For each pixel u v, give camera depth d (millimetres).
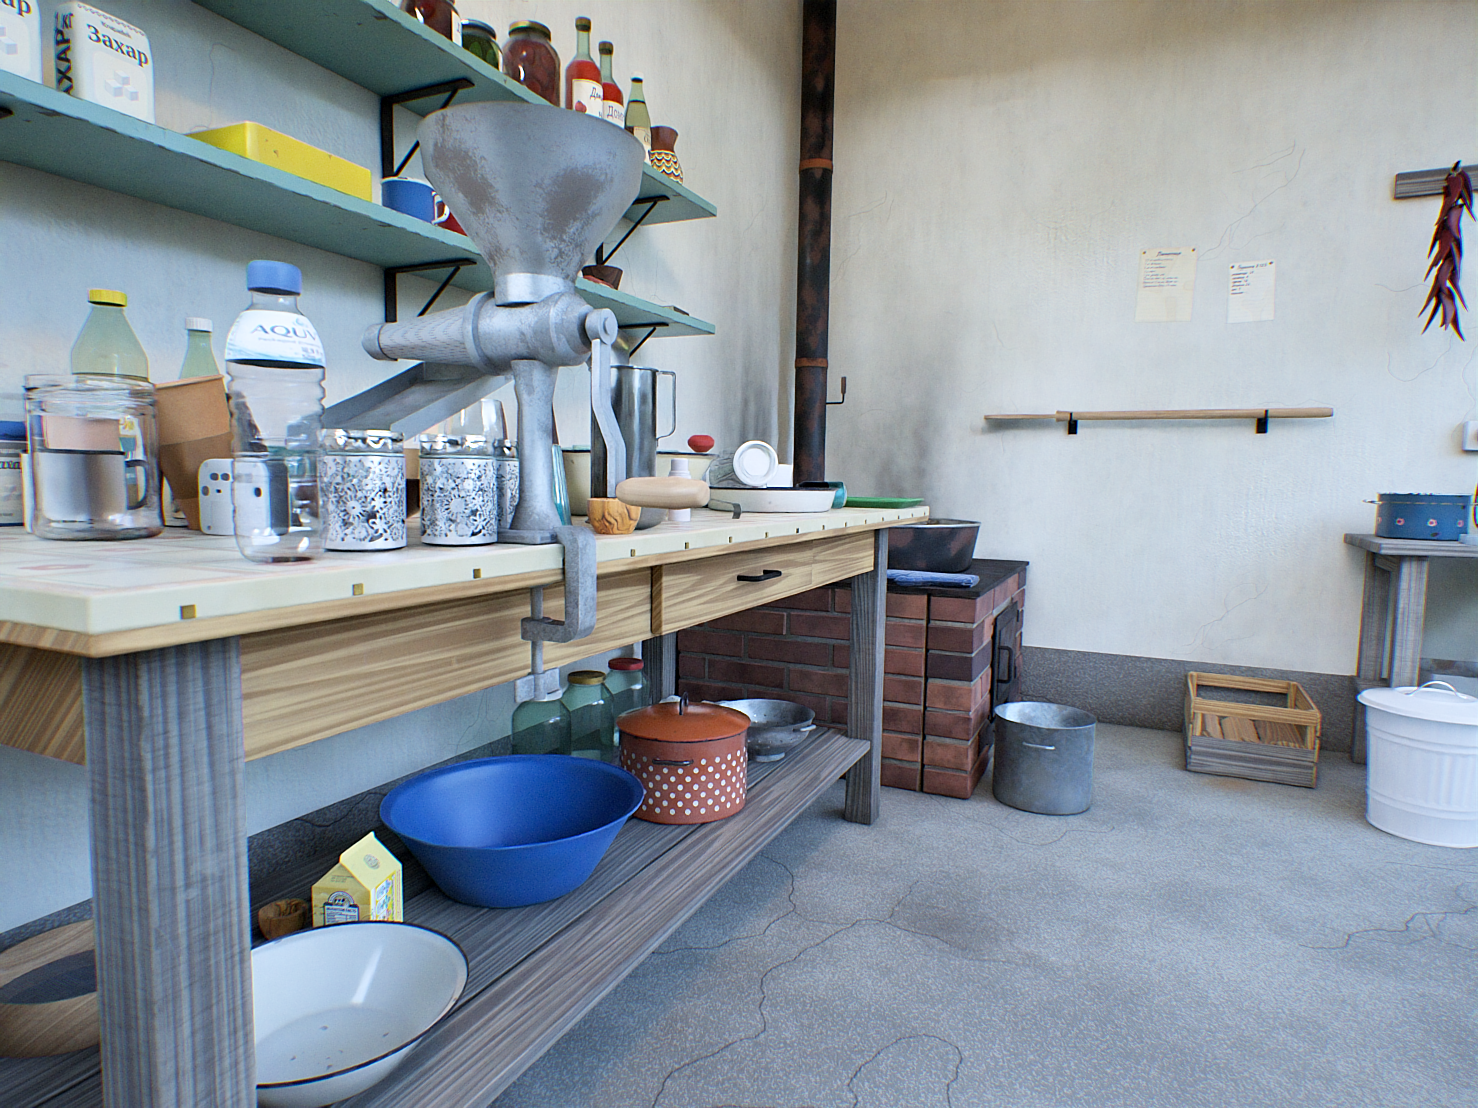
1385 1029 1378
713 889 1380
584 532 834
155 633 492
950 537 2620
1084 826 2171
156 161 1072
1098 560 3073
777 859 1956
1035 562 3163
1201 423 2905
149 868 578
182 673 588
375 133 1583
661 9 2428
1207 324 2875
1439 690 2215
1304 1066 1288
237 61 1344
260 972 1021
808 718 2036
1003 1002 1433
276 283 607
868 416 3385
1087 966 1544
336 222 1324
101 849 599
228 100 1335
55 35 1036
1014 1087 1233
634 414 1142
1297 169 2738
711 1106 1186
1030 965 1544
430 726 1786
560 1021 1025
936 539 2597
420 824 1405
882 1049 1311
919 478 3317
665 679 2388
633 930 1230
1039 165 3055
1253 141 2782
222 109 1327
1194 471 2924
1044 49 3020
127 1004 600
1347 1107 1204
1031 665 3197
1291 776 2483
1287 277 2771
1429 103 2588
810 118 3146
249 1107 652
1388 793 2155
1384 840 2115
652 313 2029
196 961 608
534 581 793
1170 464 2953
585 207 781
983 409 3200
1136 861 1975
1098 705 3110
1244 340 2834
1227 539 2898
